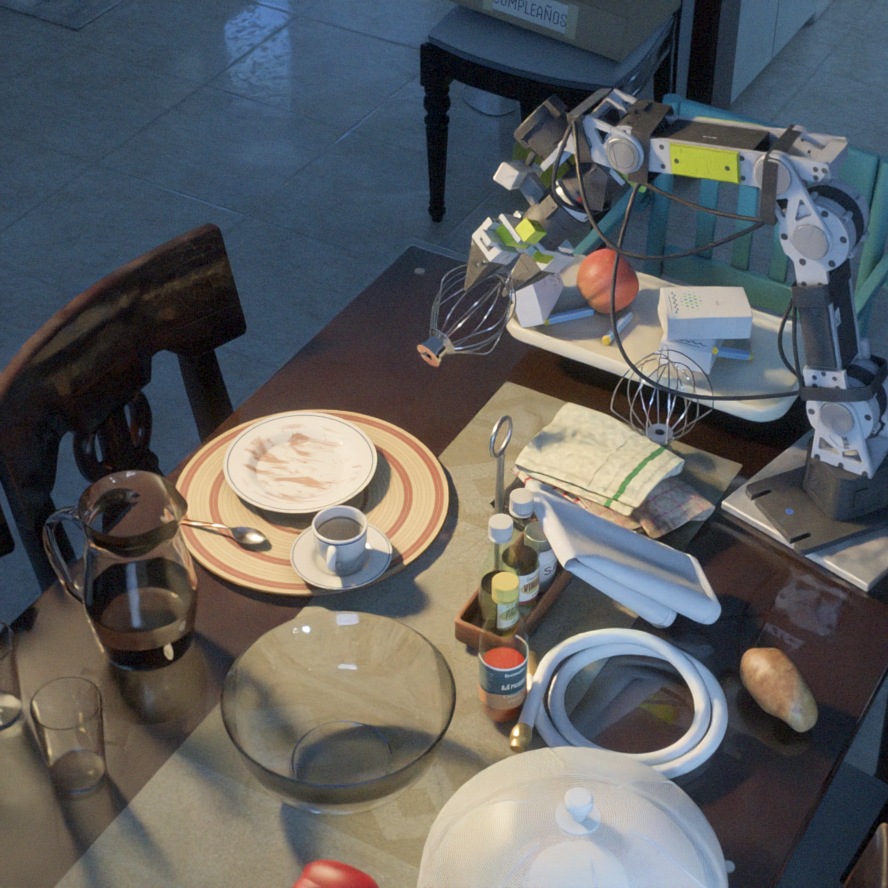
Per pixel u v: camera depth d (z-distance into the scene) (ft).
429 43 12.698
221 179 13.979
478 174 14.090
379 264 13.149
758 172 6.688
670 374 7.880
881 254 8.696
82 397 7.636
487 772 6.101
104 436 7.835
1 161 14.125
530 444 7.517
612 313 7.014
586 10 12.095
